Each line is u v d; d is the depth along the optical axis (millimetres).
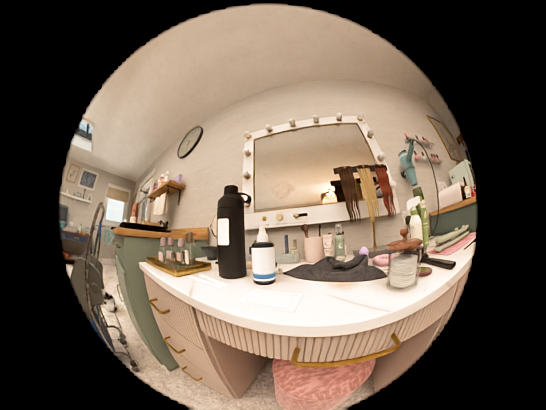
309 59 547
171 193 1160
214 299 190
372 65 332
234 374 183
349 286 200
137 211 1119
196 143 1151
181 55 304
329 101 714
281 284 279
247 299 200
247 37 312
